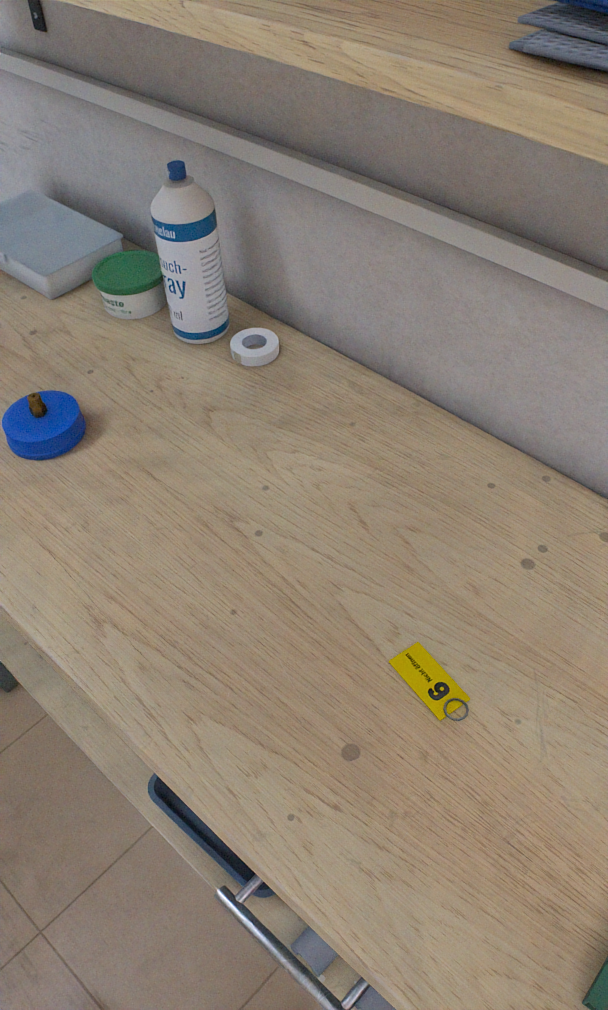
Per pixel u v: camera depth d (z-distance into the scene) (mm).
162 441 784
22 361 879
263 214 837
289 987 1222
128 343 896
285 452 770
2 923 1291
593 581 658
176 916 1299
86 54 886
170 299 856
